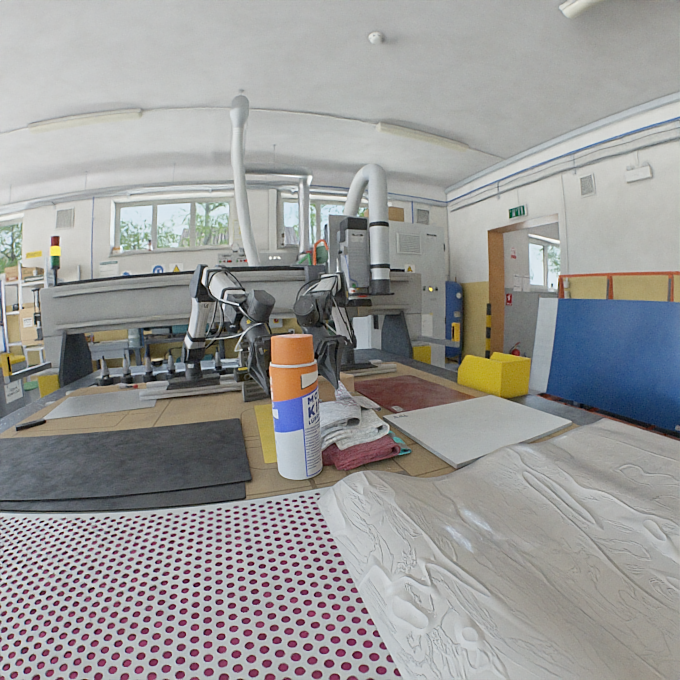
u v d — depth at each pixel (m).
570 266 3.177
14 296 3.136
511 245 4.879
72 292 1.313
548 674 0.141
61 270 3.377
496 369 0.989
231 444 0.663
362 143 3.556
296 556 0.344
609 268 2.702
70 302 1.331
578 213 2.943
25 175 2.637
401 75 2.203
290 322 4.639
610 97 1.914
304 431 0.522
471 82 2.204
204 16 1.352
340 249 1.700
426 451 0.631
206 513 0.417
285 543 0.365
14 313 2.897
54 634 0.169
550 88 2.056
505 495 0.445
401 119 2.966
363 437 0.630
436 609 0.228
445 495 0.457
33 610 0.185
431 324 2.936
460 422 0.753
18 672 0.115
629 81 1.611
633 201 2.289
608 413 2.831
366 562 0.313
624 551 0.271
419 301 2.025
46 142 2.191
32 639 0.154
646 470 0.427
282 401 0.512
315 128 3.148
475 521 0.385
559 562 0.286
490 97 2.391
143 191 3.574
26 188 2.917
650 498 0.344
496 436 0.654
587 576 0.254
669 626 0.158
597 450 0.543
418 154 3.837
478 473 0.516
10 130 1.733
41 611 0.187
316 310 0.809
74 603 0.215
